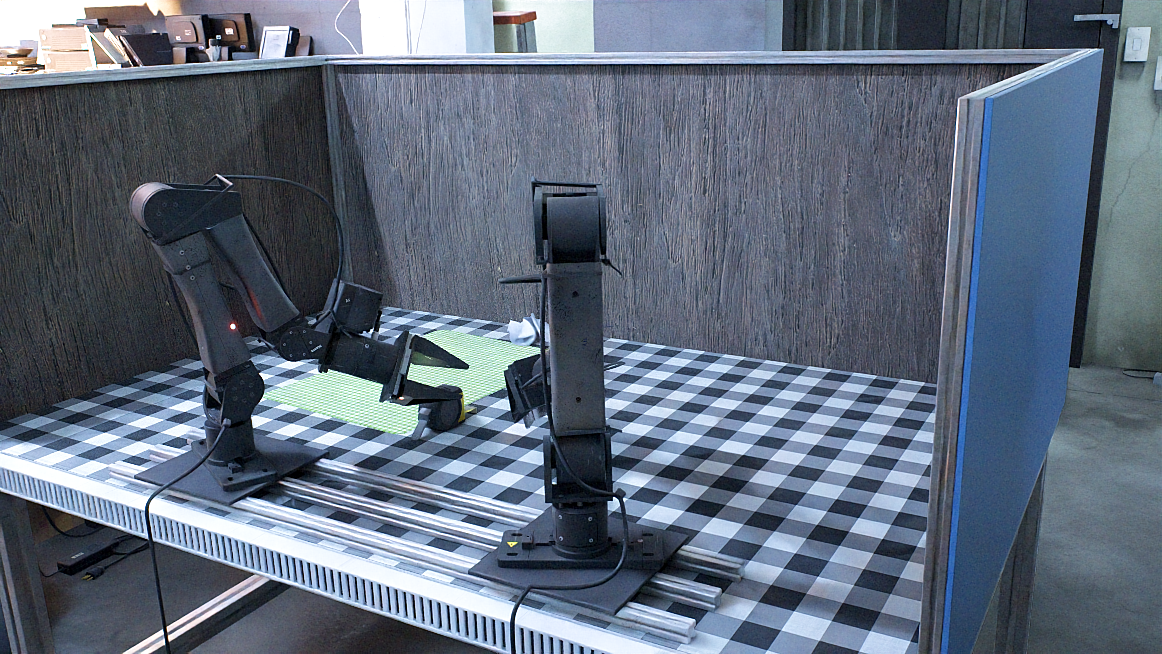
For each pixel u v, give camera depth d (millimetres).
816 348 1914
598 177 2048
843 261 1847
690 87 1905
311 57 2246
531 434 1651
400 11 2965
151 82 1935
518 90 2087
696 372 1914
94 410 1808
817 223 1852
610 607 1114
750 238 1923
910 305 1808
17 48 4727
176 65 1955
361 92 2287
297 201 2287
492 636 1169
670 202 1985
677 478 1481
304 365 2014
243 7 4000
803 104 1810
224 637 2465
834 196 1824
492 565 1206
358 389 1870
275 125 2207
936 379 1819
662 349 2050
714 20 3105
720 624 1125
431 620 1215
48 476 1553
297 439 1657
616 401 1782
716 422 1678
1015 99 888
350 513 1398
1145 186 3905
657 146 1968
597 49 3317
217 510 1422
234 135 2116
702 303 2006
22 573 1778
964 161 821
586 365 1177
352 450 1609
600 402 1179
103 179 1874
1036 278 1172
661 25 3191
